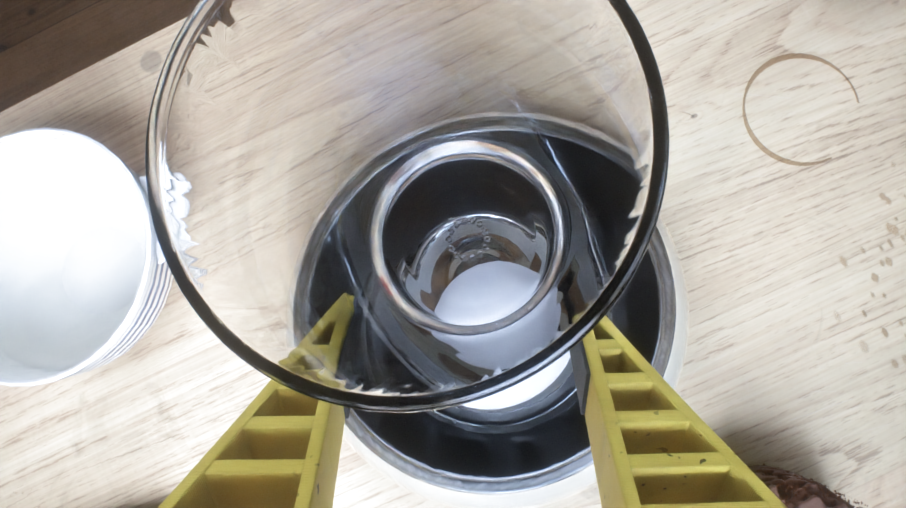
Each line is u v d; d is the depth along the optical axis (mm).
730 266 377
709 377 370
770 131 385
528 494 309
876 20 388
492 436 342
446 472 307
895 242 370
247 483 141
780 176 381
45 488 396
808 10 393
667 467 138
